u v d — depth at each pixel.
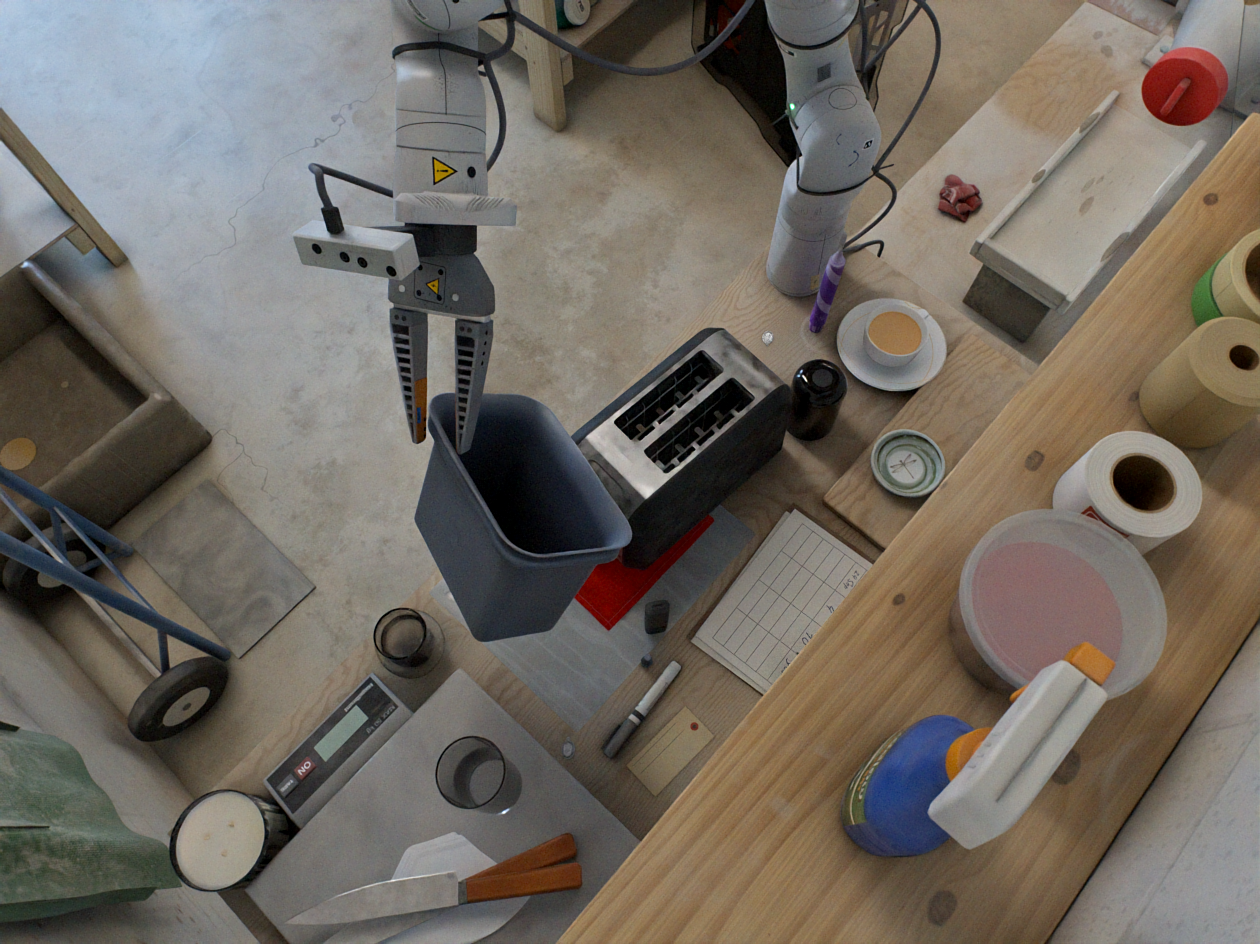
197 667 1.775
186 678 1.754
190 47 2.621
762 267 1.366
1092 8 1.771
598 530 0.829
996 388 1.268
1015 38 2.619
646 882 0.569
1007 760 0.382
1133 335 0.717
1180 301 0.729
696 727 1.109
